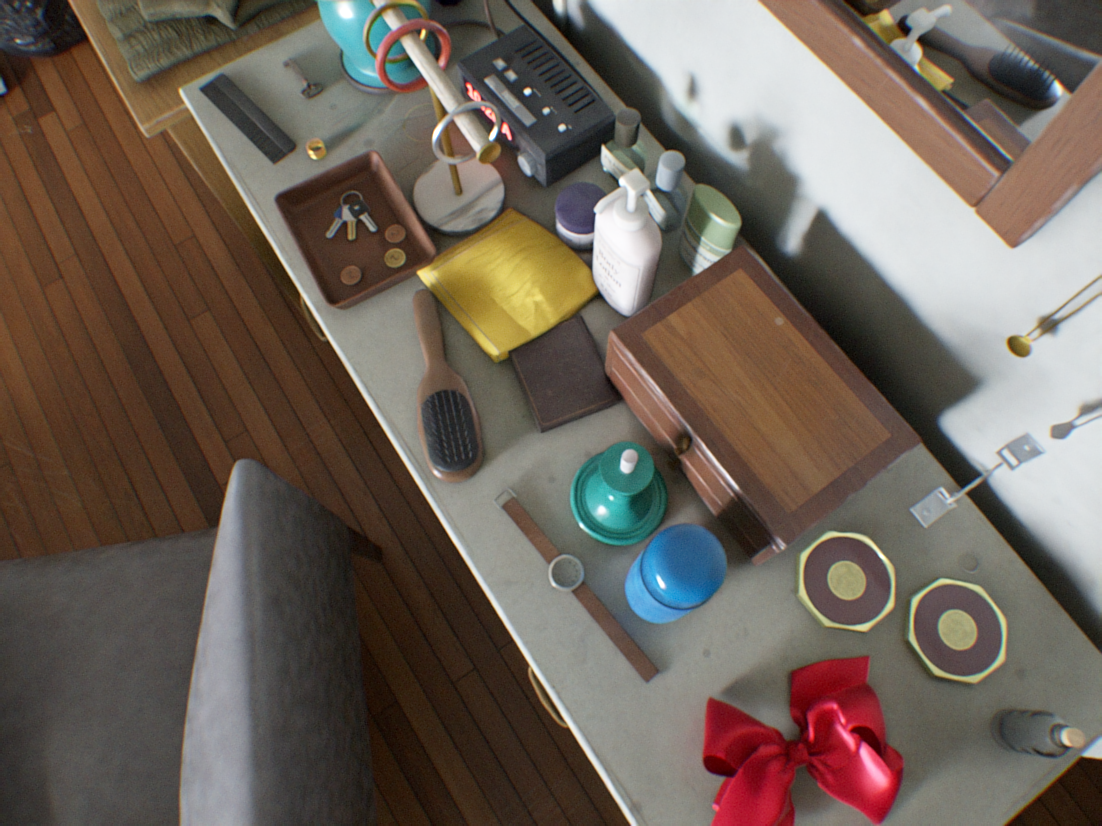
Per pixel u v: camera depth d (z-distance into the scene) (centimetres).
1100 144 45.4
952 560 74.8
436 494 77.8
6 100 206.8
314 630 102.3
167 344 179.3
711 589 55.2
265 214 90.0
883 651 71.9
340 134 94.0
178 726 104.1
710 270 73.4
